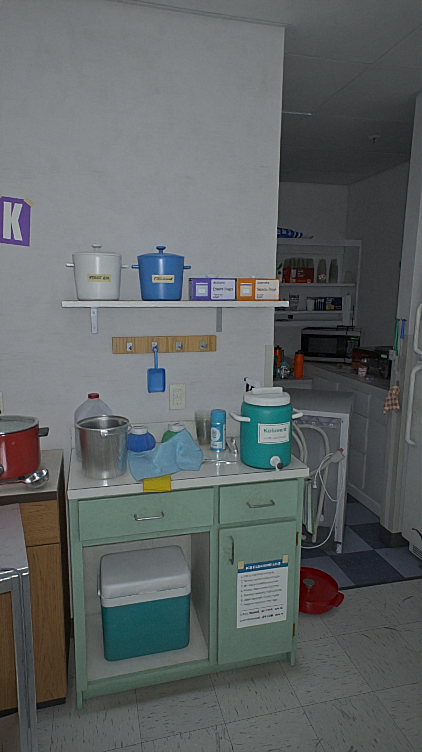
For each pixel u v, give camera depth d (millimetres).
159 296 1802
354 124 3004
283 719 1767
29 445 1672
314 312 4533
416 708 1823
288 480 1811
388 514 2939
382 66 2243
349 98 2607
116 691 1877
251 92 1928
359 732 1722
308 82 2410
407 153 3636
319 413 2742
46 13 1713
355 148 3500
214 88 1892
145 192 1898
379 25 1912
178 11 1810
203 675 1958
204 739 1688
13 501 1549
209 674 1963
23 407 1933
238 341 2105
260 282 1959
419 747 1673
